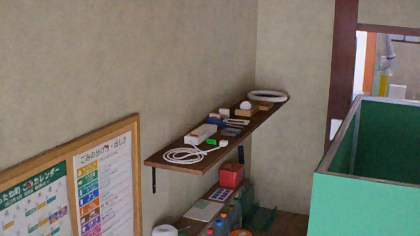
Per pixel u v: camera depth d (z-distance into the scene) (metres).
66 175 1.171
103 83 1.305
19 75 0.990
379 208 1.188
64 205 1.174
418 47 7.948
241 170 2.303
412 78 8.115
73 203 1.212
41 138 1.085
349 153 2.230
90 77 1.244
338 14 2.450
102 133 1.296
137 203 1.543
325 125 2.629
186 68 1.819
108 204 1.374
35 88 1.045
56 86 1.115
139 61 1.478
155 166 1.566
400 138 2.244
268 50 2.657
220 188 2.229
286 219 2.590
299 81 2.629
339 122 2.557
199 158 1.616
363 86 5.785
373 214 1.199
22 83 1.002
